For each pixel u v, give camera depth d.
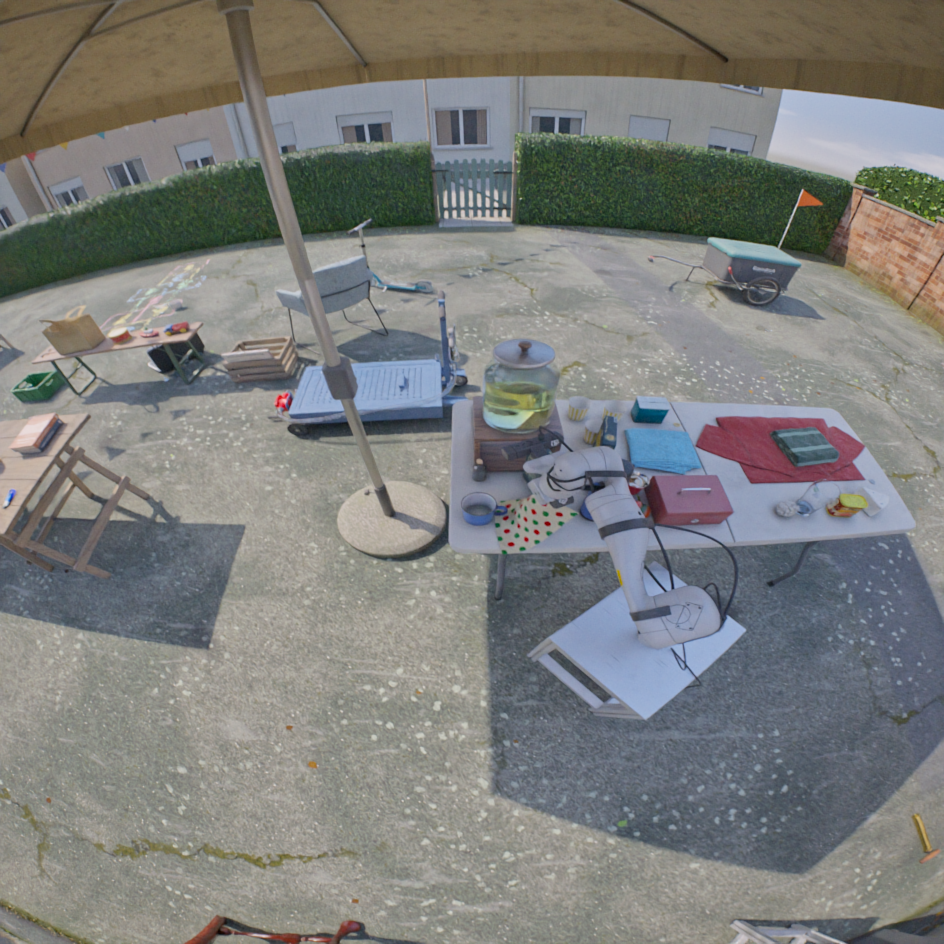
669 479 1.135
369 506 1.974
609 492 0.626
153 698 1.408
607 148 4.170
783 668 1.391
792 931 0.457
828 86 0.404
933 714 1.080
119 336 2.522
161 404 2.744
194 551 1.916
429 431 2.413
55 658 1.494
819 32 0.245
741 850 0.882
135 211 4.786
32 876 0.663
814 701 1.268
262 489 2.170
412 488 2.042
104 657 1.521
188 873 0.874
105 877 0.777
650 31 0.565
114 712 1.347
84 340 2.495
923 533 1.741
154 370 3.077
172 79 0.771
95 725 1.294
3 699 1.309
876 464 1.233
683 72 0.721
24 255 5.076
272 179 0.643
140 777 1.157
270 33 0.645
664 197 4.722
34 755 1.142
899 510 1.091
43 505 1.546
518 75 0.939
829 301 3.771
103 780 1.122
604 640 1.093
